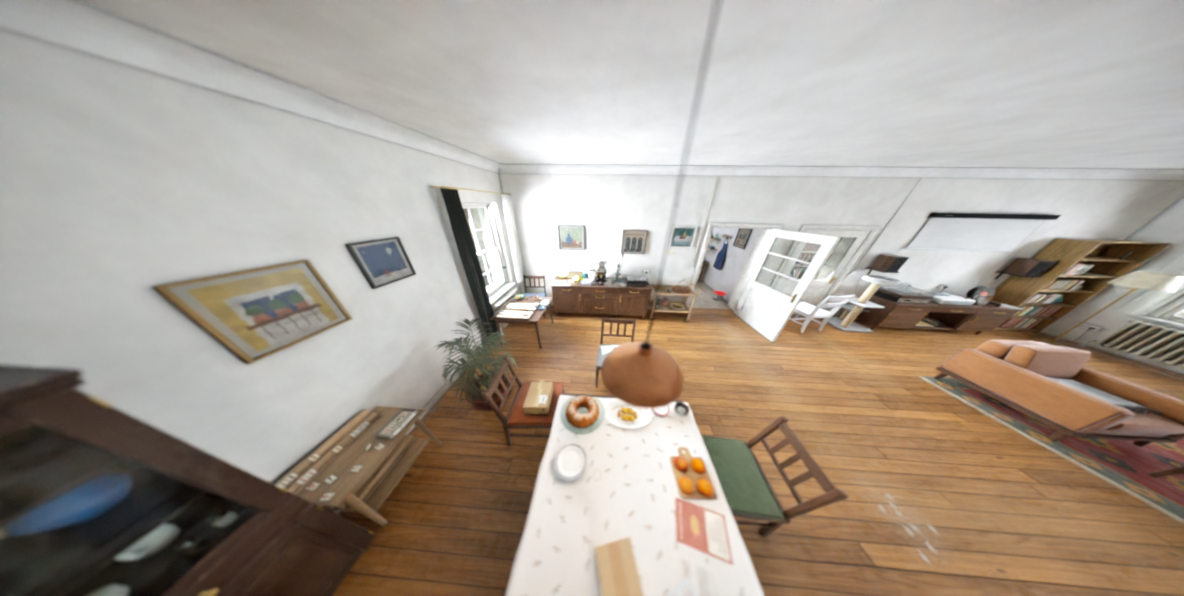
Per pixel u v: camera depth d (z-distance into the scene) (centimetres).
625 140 172.7
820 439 179.6
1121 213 277.5
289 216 105.5
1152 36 63.4
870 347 301.2
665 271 359.7
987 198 277.7
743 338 317.0
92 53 63.6
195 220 81.6
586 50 73.1
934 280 339.6
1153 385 242.6
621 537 86.2
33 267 58.9
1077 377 199.9
